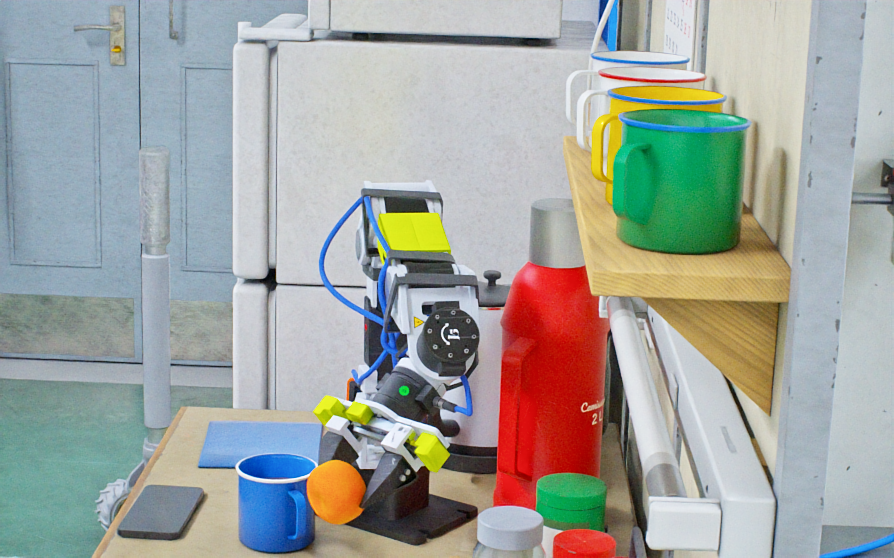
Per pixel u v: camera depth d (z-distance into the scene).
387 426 1.690
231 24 4.896
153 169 3.524
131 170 5.007
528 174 2.405
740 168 1.172
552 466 1.952
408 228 1.835
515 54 2.366
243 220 2.434
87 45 4.923
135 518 1.966
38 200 5.038
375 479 1.664
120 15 4.894
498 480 2.006
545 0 2.366
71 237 5.061
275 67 2.392
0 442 4.426
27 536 3.818
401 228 1.834
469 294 1.731
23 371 5.044
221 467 2.165
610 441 2.315
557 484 1.851
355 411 1.709
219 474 2.144
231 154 4.986
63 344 5.141
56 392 4.858
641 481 2.177
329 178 2.416
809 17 1.108
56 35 4.919
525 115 2.385
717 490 1.159
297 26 2.713
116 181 5.016
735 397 1.382
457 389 2.177
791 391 1.102
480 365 2.165
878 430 1.883
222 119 4.963
